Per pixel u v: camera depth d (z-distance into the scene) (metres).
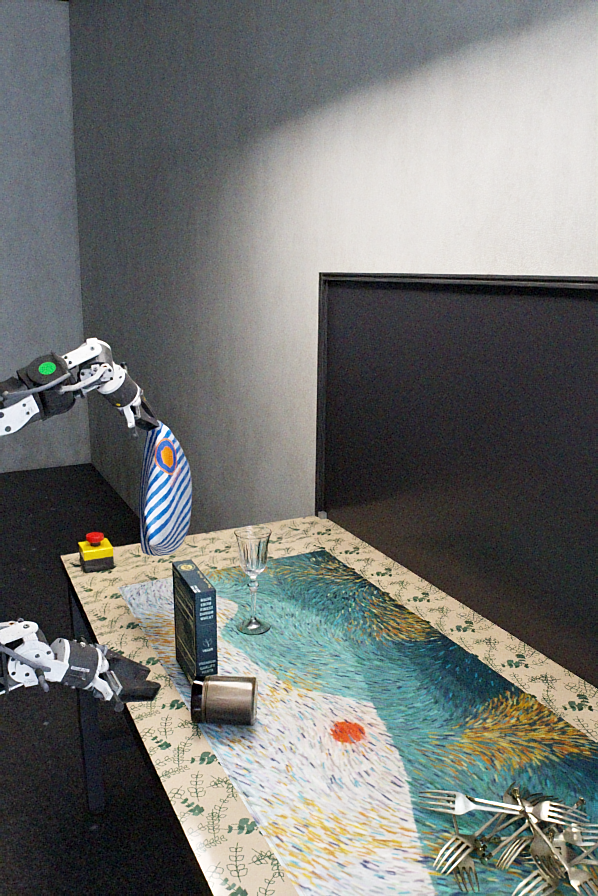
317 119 1.925
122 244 3.904
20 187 4.724
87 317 4.947
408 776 0.976
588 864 0.808
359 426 1.808
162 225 3.234
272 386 2.353
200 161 2.734
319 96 1.904
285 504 2.355
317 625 1.403
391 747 1.038
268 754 1.021
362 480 1.821
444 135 1.475
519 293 1.264
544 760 1.008
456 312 1.425
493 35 1.320
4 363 4.921
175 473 1.338
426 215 1.556
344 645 1.327
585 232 1.186
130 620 1.415
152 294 3.480
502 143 1.332
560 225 1.232
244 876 0.808
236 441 2.686
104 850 1.751
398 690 1.183
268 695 1.166
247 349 2.507
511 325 1.290
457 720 1.102
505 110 1.315
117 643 1.325
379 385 1.706
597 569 1.165
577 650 1.220
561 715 1.115
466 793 0.943
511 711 1.125
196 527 3.225
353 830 0.878
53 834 1.798
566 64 1.180
